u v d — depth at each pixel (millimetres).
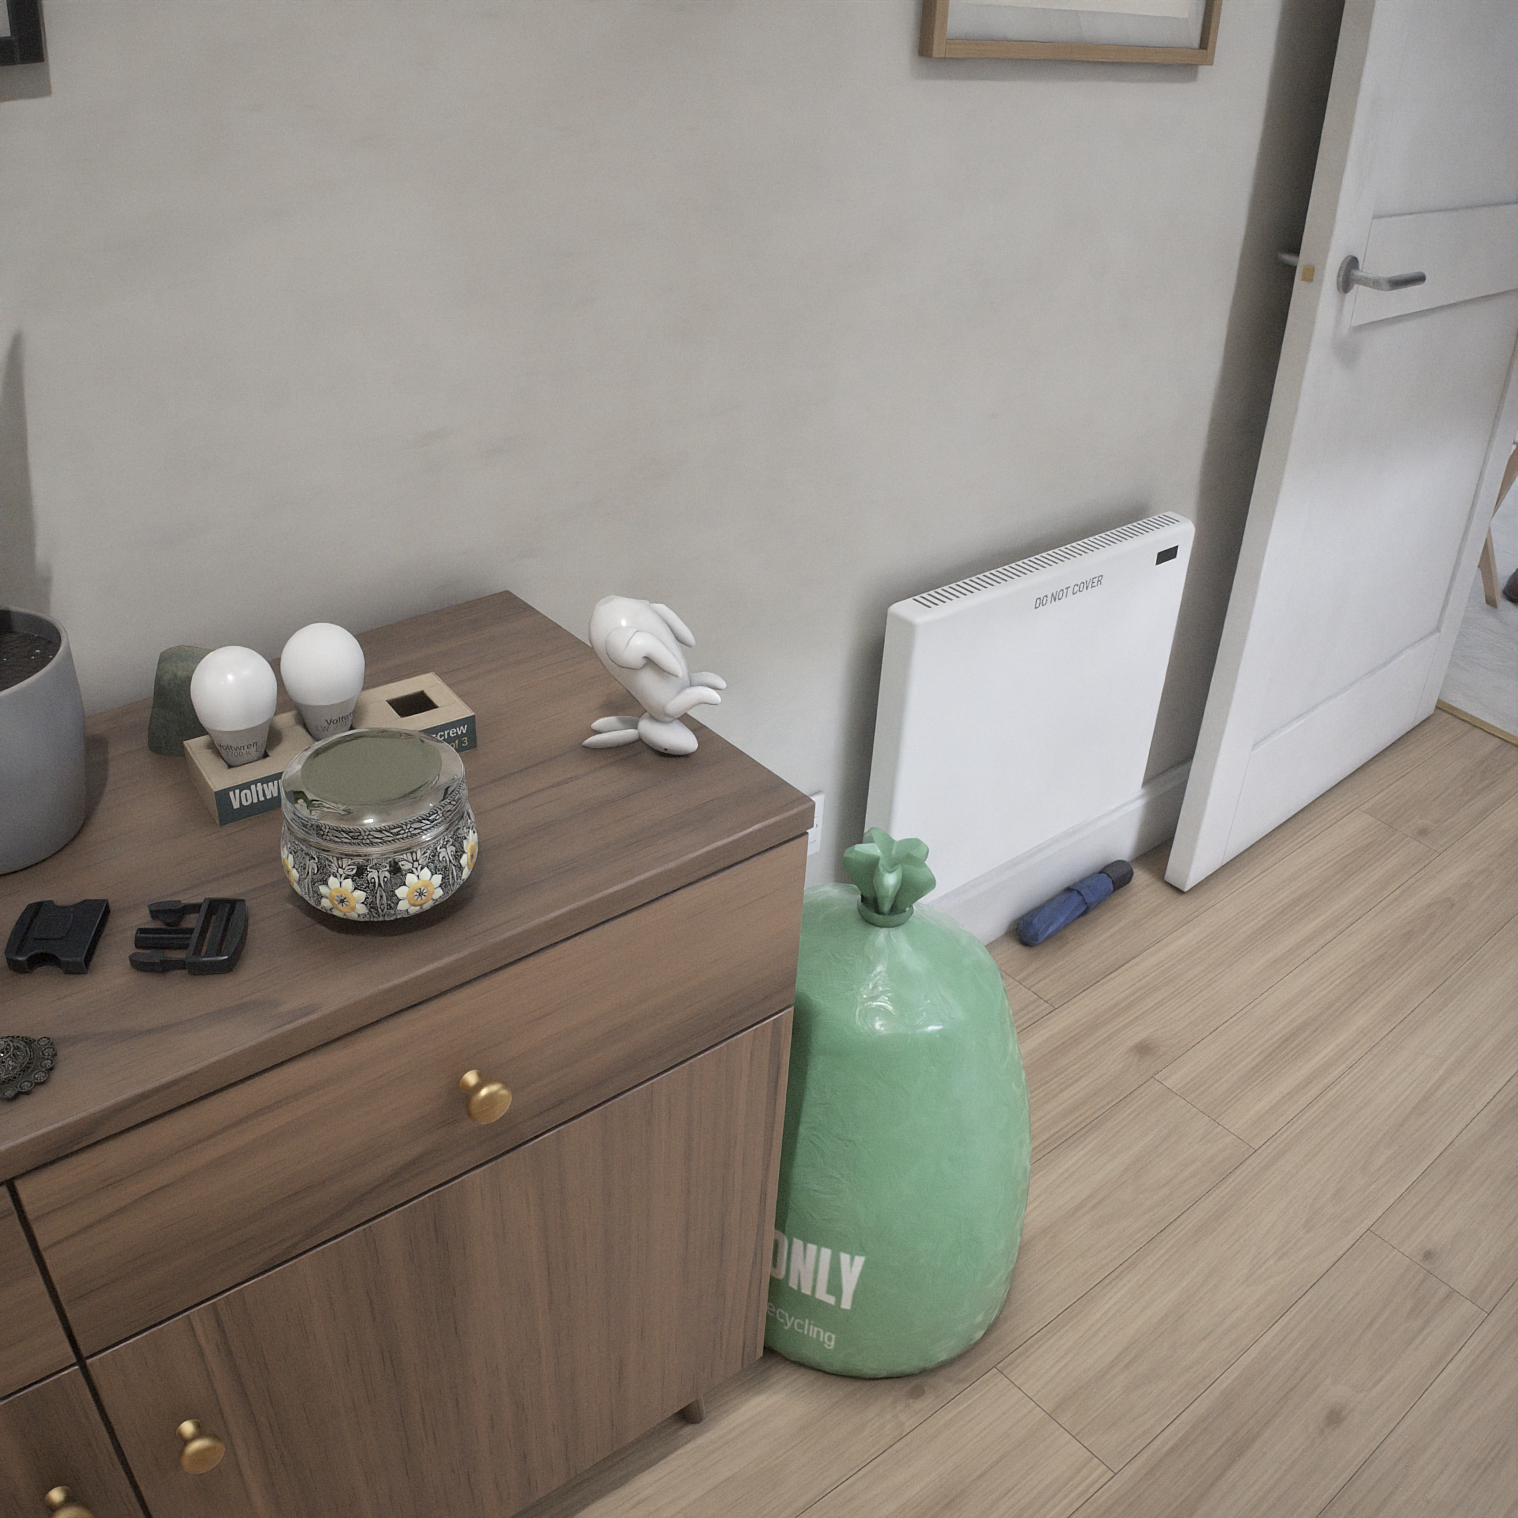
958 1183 1381
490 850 949
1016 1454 1424
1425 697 2765
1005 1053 1403
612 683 1150
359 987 826
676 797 1015
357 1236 909
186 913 869
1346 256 1781
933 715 1691
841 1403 1474
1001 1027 1396
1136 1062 1950
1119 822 2277
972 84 1407
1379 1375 1508
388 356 1132
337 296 1079
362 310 1099
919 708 1667
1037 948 2159
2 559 993
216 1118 789
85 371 975
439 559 1253
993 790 1850
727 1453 1416
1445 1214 1715
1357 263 1794
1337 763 2545
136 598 1079
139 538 1059
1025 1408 1474
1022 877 2144
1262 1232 1691
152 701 1093
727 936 1025
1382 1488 1384
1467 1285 1616
